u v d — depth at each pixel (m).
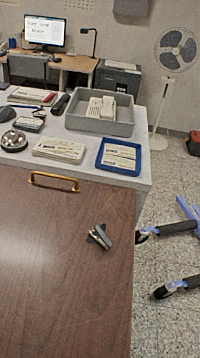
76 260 0.466
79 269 0.451
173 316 1.216
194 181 2.200
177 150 2.603
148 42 2.258
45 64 1.905
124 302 0.409
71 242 0.498
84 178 0.666
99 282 0.435
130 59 2.389
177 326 1.175
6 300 0.385
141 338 1.114
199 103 2.553
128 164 0.698
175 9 2.039
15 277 0.420
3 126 0.794
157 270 1.436
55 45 2.269
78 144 0.726
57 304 0.392
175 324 1.183
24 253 0.462
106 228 0.539
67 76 2.287
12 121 0.827
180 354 1.071
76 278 0.436
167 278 1.398
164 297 1.290
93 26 2.240
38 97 0.955
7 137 0.668
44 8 2.190
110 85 2.185
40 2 2.160
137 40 2.263
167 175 2.221
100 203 0.598
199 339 1.132
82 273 0.445
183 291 1.338
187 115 2.663
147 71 2.437
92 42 2.337
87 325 0.371
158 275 1.409
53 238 0.500
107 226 0.544
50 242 0.491
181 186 2.118
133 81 2.130
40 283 0.418
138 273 1.408
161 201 1.934
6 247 0.467
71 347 0.342
